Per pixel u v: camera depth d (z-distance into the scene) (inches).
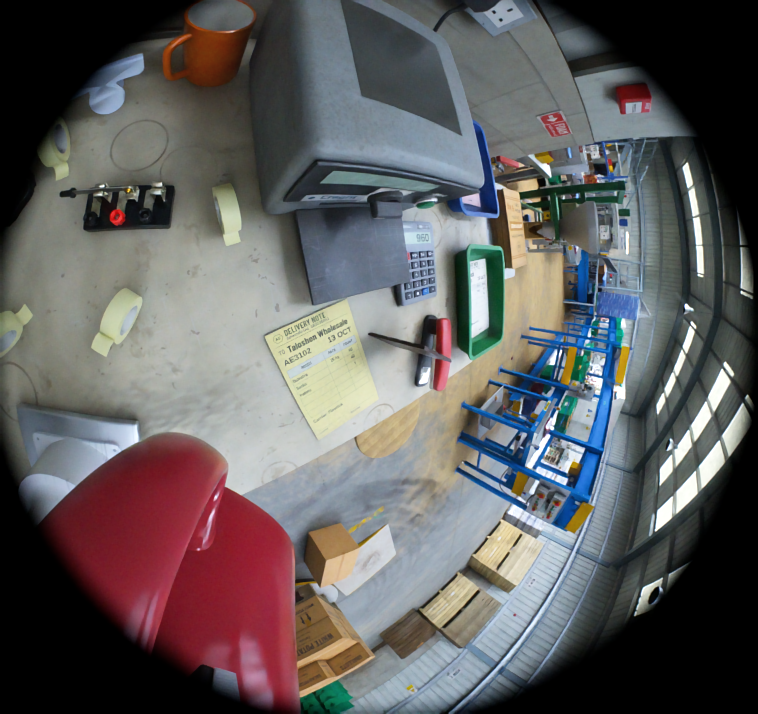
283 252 11.01
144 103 4.68
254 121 7.40
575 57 7.28
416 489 88.74
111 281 6.37
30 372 3.94
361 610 94.09
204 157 7.52
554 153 69.98
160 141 6.00
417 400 37.13
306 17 3.07
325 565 49.36
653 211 252.40
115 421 6.78
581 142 19.94
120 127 4.48
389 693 89.31
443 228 17.71
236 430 10.99
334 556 51.25
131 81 3.65
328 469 59.20
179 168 7.01
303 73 3.97
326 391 13.84
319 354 13.16
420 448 83.10
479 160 8.84
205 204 8.24
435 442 88.70
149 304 7.66
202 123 6.85
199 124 6.78
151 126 5.43
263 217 10.01
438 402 83.77
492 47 8.21
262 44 4.73
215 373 10.01
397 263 13.68
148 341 7.86
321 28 3.45
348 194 8.51
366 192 8.61
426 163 7.03
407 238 14.68
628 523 191.87
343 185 7.33
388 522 82.55
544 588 173.65
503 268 21.64
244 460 11.42
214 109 6.89
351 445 62.52
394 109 5.71
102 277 6.06
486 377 105.49
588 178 97.82
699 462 102.20
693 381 168.49
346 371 14.45
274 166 6.80
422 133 6.57
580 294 188.67
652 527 129.16
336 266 11.41
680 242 221.43
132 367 7.49
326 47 3.82
